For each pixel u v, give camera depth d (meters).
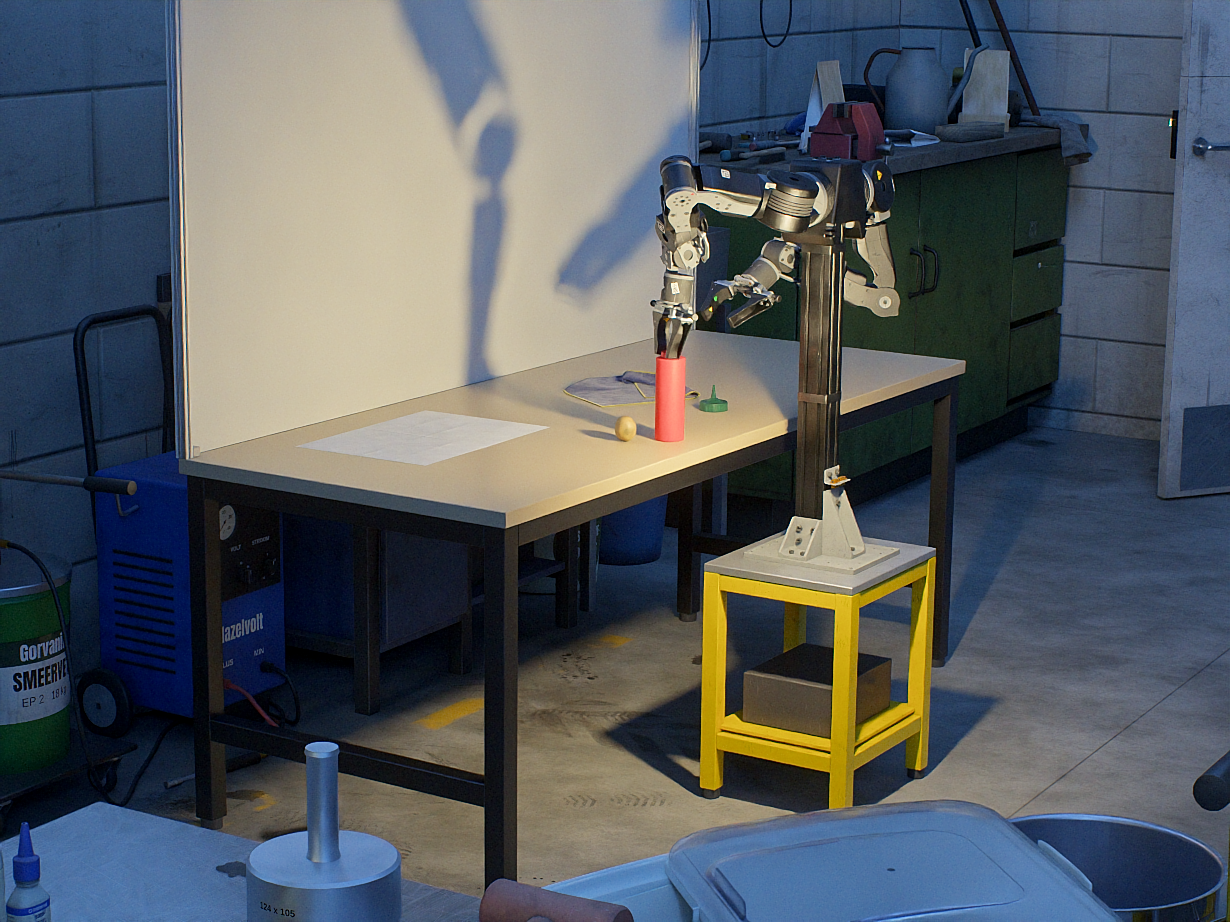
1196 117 7.241
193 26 4.477
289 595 5.520
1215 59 7.228
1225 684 5.695
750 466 6.891
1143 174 8.196
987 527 7.135
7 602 4.639
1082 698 5.584
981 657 5.886
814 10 7.998
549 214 5.502
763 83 7.763
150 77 5.390
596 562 6.456
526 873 4.536
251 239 4.683
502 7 5.259
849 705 4.723
